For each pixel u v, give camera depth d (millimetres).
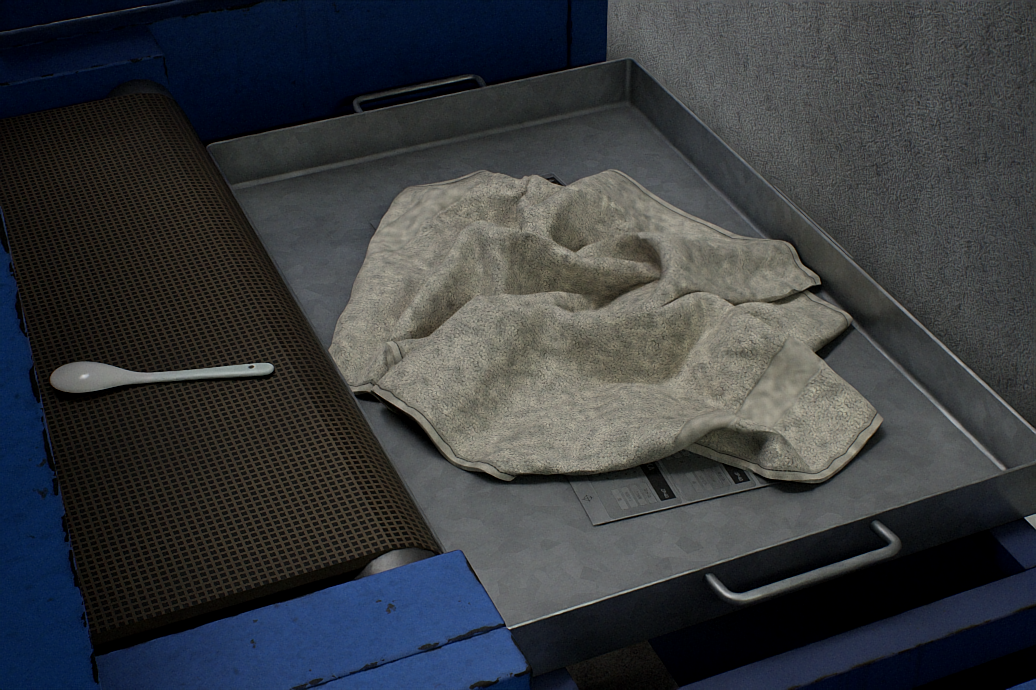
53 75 1432
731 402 1265
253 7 1542
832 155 1914
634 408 1245
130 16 1520
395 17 1604
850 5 1808
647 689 2055
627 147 1594
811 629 1558
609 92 1648
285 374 1122
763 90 2023
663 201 1501
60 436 1072
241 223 1288
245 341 1151
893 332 1318
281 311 1186
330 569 979
